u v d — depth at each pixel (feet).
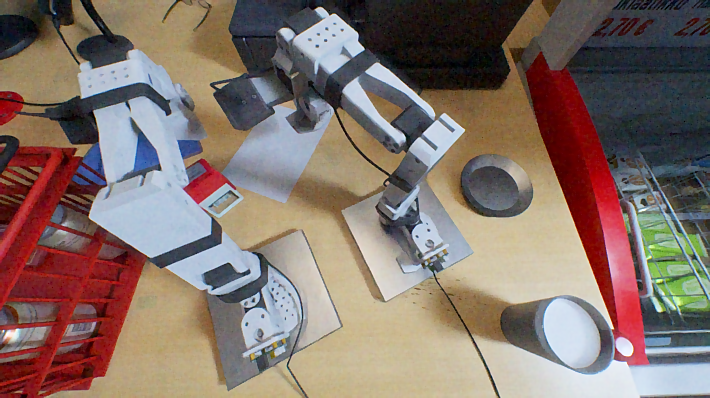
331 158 1.703
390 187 0.939
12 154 0.939
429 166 0.668
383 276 1.337
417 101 0.746
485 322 1.306
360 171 1.665
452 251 1.397
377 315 1.312
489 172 1.662
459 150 1.746
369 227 1.447
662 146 3.237
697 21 1.837
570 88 1.803
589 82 2.188
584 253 1.463
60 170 0.995
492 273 1.408
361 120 0.746
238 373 1.152
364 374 1.206
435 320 1.306
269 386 1.181
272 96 0.876
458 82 1.911
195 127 1.125
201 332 1.267
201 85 1.959
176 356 1.224
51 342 0.977
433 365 1.225
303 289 1.304
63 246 1.129
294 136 1.771
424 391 1.182
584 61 2.072
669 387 1.333
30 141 1.722
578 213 1.652
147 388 1.170
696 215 2.972
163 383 1.179
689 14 1.790
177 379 1.186
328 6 1.861
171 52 2.108
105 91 0.735
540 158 1.729
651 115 2.608
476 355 1.245
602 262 1.491
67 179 0.979
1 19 2.135
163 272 1.383
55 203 0.938
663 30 1.892
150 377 1.188
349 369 1.213
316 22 0.753
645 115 2.606
